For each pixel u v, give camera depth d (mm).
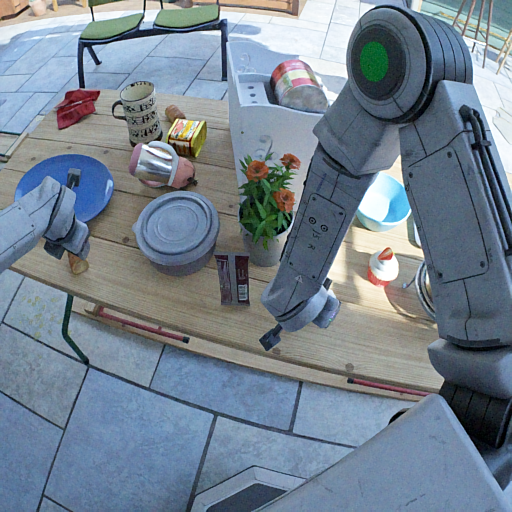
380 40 247
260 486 982
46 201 493
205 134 1029
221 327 727
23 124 2381
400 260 818
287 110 674
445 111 235
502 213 223
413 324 730
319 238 425
